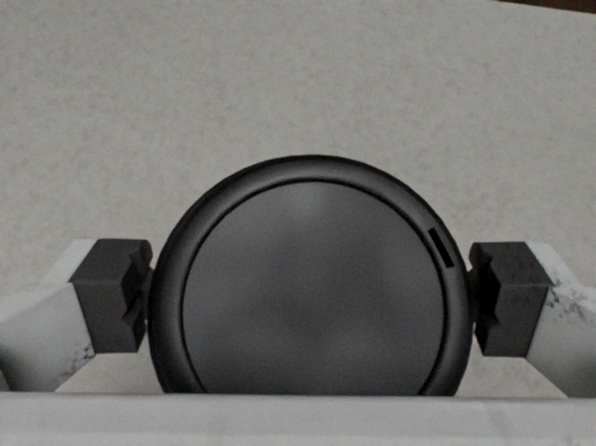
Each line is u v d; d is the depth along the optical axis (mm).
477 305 99
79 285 86
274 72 414
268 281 89
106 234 345
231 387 86
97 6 450
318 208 91
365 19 443
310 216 91
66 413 52
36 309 80
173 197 359
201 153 377
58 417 51
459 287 86
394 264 89
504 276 87
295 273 89
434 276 88
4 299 80
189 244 88
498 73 414
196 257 90
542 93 404
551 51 425
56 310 83
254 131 386
